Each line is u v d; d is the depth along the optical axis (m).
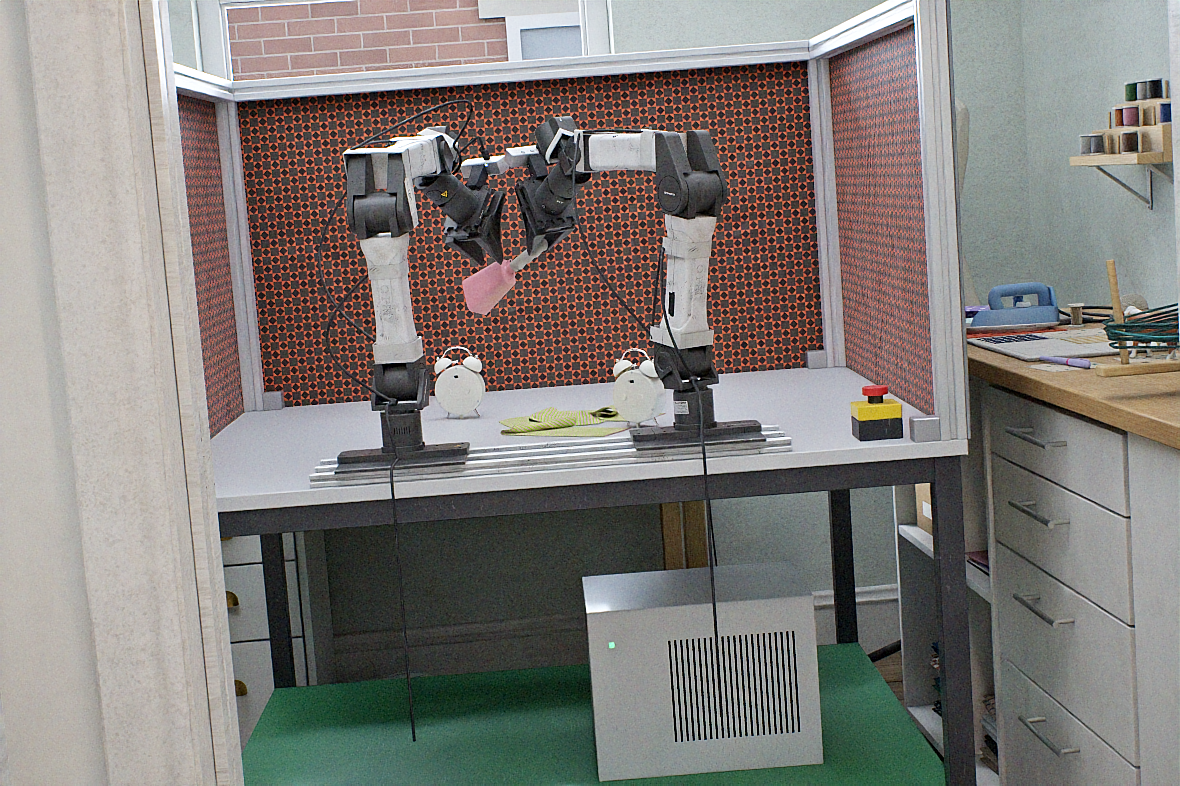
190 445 1.586
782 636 3.115
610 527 4.607
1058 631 2.891
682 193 2.745
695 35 4.487
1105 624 2.670
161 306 1.535
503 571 4.599
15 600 1.520
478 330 3.861
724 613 3.107
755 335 3.880
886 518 4.659
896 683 4.402
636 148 2.851
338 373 3.862
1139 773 2.599
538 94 3.808
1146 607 2.495
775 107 3.827
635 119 3.820
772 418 3.161
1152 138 3.502
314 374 3.861
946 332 2.771
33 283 1.492
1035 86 4.478
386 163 2.814
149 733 1.524
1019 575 3.075
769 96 3.824
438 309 3.853
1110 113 3.784
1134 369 2.502
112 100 1.470
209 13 4.489
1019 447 3.017
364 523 2.778
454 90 3.802
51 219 1.470
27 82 1.474
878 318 3.443
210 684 1.611
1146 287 3.865
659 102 3.818
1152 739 2.513
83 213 1.471
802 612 3.111
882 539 4.665
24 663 1.526
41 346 1.498
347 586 4.573
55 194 1.468
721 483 2.788
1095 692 2.739
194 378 1.607
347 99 3.797
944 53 2.714
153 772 1.528
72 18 1.454
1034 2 4.434
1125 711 2.616
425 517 2.780
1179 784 2.427
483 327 3.861
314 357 3.857
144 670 1.518
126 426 1.498
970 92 4.554
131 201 1.481
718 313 3.873
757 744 3.136
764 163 3.839
